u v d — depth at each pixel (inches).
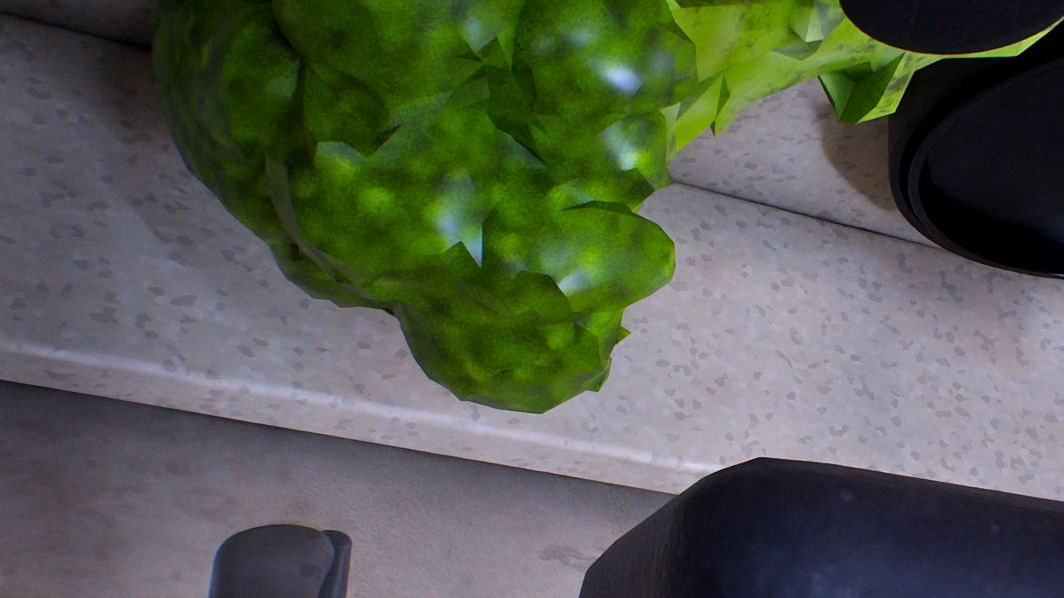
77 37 18.35
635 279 13.26
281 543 7.94
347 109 12.77
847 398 21.00
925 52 10.04
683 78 12.91
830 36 14.86
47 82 17.95
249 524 18.72
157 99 18.46
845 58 15.29
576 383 14.20
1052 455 22.15
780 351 20.85
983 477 21.44
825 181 21.52
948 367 22.01
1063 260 21.54
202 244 17.92
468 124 12.80
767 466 2.24
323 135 12.73
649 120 13.10
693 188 21.41
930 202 20.24
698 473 19.64
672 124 14.71
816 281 21.63
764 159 21.05
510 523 20.19
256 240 18.24
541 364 13.69
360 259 13.02
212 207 18.17
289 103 13.04
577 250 13.00
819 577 2.17
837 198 21.86
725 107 14.93
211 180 14.20
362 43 12.34
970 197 20.52
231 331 17.63
